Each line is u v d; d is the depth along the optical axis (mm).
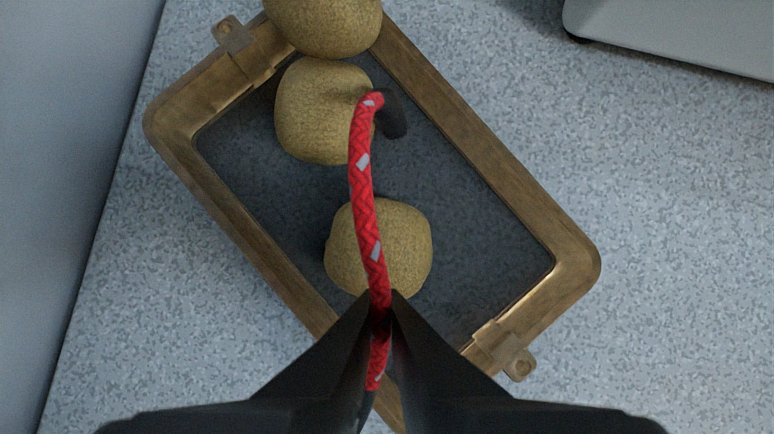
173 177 188
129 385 181
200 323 183
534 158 189
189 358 182
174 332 183
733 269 185
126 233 186
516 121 190
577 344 183
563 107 190
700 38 159
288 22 137
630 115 190
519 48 192
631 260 185
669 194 188
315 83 148
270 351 182
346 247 146
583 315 184
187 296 184
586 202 187
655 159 189
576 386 182
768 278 185
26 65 144
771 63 163
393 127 162
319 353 83
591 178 188
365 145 105
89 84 173
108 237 186
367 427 180
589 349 183
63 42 156
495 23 193
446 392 69
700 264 185
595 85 191
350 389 86
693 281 185
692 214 187
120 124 197
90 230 195
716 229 186
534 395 181
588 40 189
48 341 186
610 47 192
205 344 182
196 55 192
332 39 138
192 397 181
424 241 150
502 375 182
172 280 184
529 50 192
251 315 183
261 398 68
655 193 188
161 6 205
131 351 182
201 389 181
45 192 164
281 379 73
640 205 187
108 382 181
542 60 192
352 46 143
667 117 190
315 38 139
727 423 181
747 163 189
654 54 178
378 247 104
